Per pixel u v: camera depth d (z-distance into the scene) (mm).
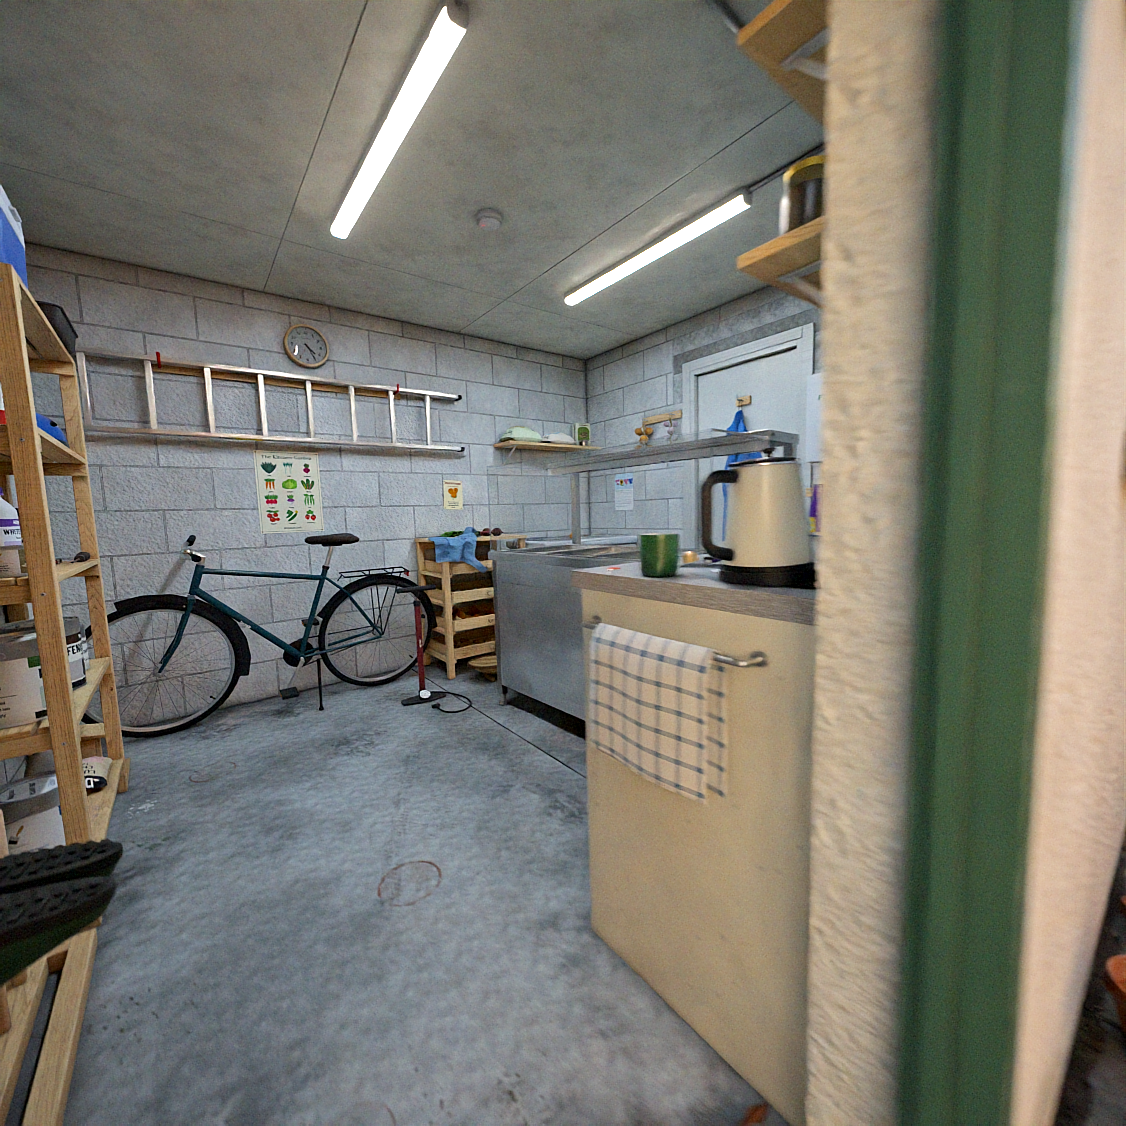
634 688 940
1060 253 414
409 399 3366
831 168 587
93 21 1281
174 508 2635
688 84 1528
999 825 479
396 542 3370
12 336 1152
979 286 448
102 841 961
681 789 881
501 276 2725
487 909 1324
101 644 1896
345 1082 928
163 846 1625
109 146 1704
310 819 1747
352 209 1999
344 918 1309
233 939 1254
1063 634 528
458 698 2873
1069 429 477
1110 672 858
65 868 889
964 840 502
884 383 563
